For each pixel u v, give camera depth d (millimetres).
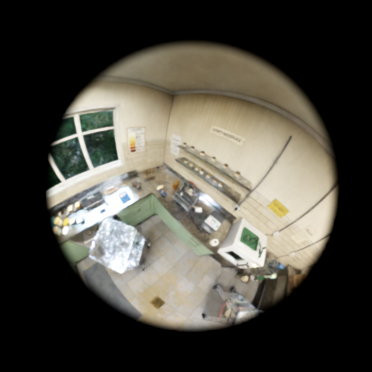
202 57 178
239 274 949
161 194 1280
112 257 440
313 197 374
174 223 1213
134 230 738
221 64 208
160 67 295
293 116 293
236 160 908
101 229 570
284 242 706
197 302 645
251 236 865
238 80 315
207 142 1050
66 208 433
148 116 983
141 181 1355
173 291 756
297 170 470
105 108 489
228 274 1112
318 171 291
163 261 1138
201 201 1396
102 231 562
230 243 832
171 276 963
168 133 1436
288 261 644
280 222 727
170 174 1727
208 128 950
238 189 1026
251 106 527
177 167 1650
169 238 1514
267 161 675
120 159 1118
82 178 642
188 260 1262
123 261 465
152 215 1783
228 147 905
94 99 293
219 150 995
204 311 504
